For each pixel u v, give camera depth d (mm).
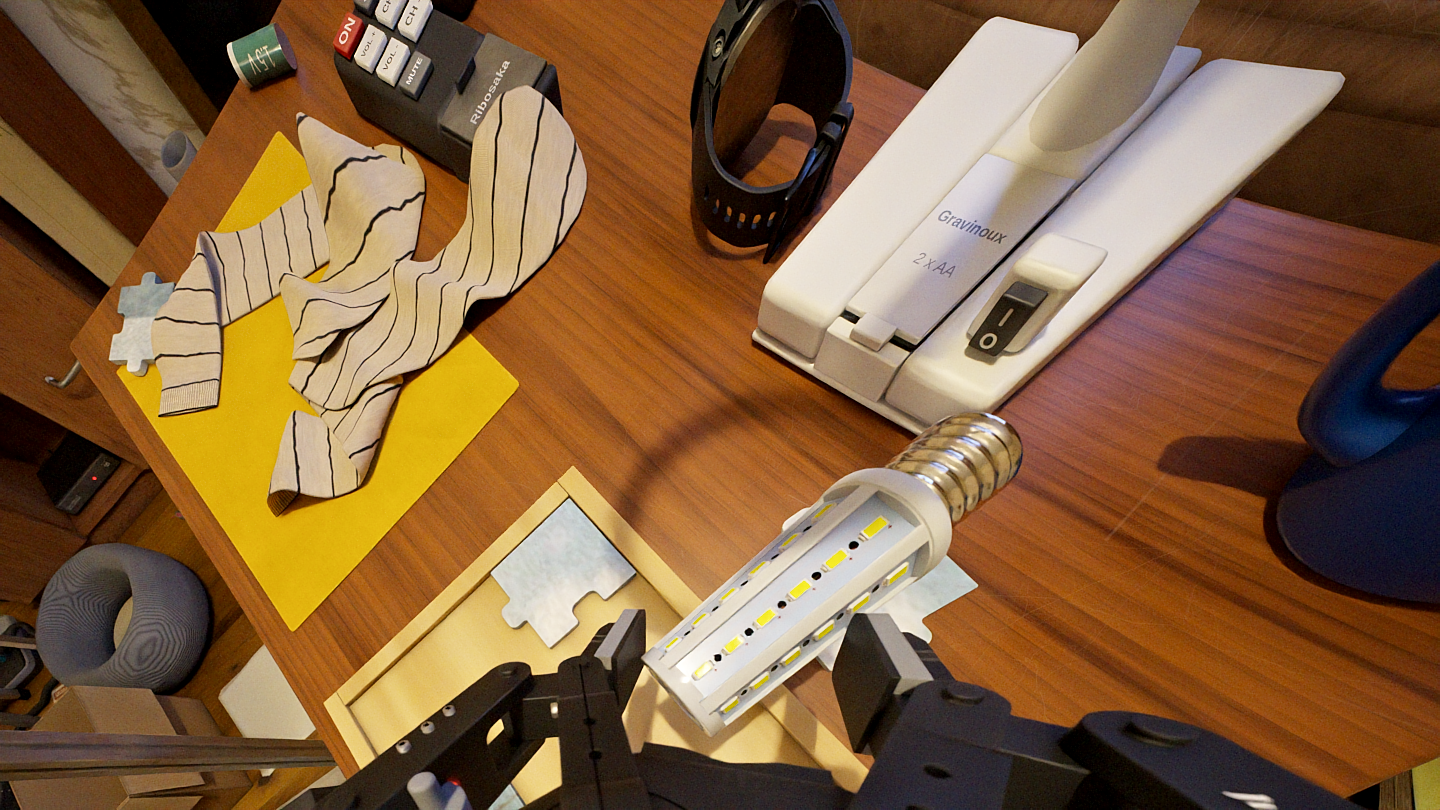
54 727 1006
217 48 943
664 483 214
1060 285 136
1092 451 166
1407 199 173
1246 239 163
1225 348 161
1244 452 156
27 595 1335
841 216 177
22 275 951
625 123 243
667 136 235
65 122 872
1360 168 175
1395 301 115
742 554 199
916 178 171
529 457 240
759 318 196
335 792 67
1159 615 156
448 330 259
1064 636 162
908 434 184
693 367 216
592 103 251
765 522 197
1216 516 155
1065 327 152
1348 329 154
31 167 941
